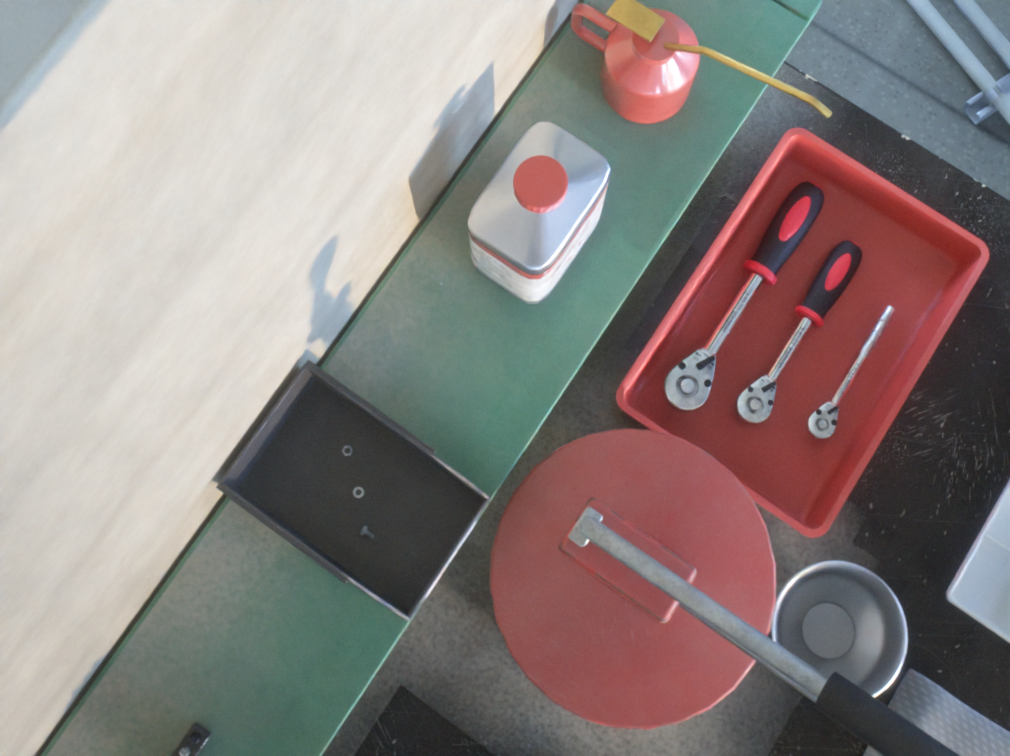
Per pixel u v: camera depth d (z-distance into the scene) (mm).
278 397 1223
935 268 1569
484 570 1480
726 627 1056
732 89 1354
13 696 1023
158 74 639
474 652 1456
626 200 1322
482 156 1335
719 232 1586
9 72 543
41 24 549
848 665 1438
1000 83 2487
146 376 871
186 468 1085
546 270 1171
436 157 1230
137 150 667
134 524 1045
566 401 1531
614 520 1146
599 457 1285
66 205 633
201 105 703
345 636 1209
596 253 1307
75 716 1191
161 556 1178
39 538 868
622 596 1147
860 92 2520
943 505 1497
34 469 791
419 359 1279
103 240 692
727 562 1256
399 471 1246
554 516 1269
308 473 1246
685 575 1133
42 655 1028
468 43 1101
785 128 1621
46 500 839
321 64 826
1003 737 1420
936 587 1473
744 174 1605
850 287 1563
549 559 1257
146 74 628
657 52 1253
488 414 1264
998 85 2460
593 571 1136
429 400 1268
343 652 1205
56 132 585
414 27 949
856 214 1587
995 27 2498
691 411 1502
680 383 1499
